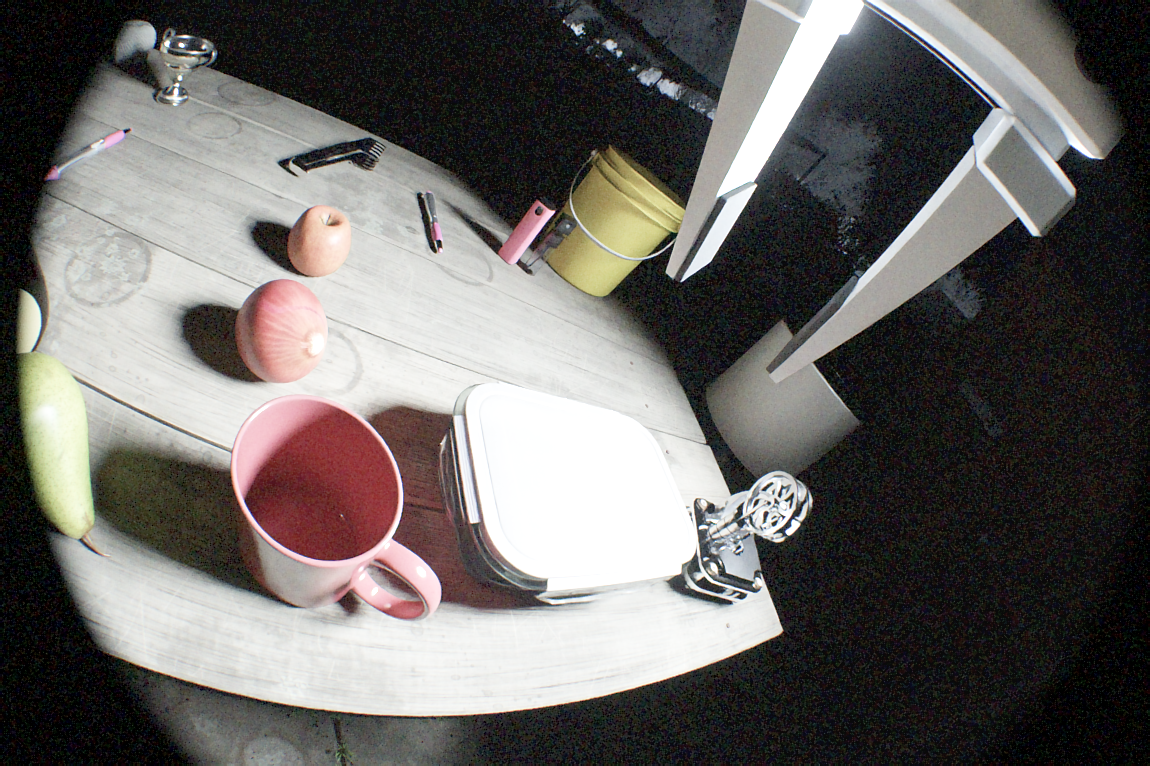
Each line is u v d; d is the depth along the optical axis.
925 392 1.191
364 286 0.374
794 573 1.434
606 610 0.307
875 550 1.239
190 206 0.253
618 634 0.295
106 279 0.153
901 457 1.229
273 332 0.206
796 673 1.329
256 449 0.156
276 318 0.207
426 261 0.470
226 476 0.179
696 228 0.103
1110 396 0.635
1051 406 0.829
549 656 0.246
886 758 0.697
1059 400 0.806
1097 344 0.690
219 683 0.097
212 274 0.245
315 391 0.269
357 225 0.424
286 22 1.704
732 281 7.173
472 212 0.632
